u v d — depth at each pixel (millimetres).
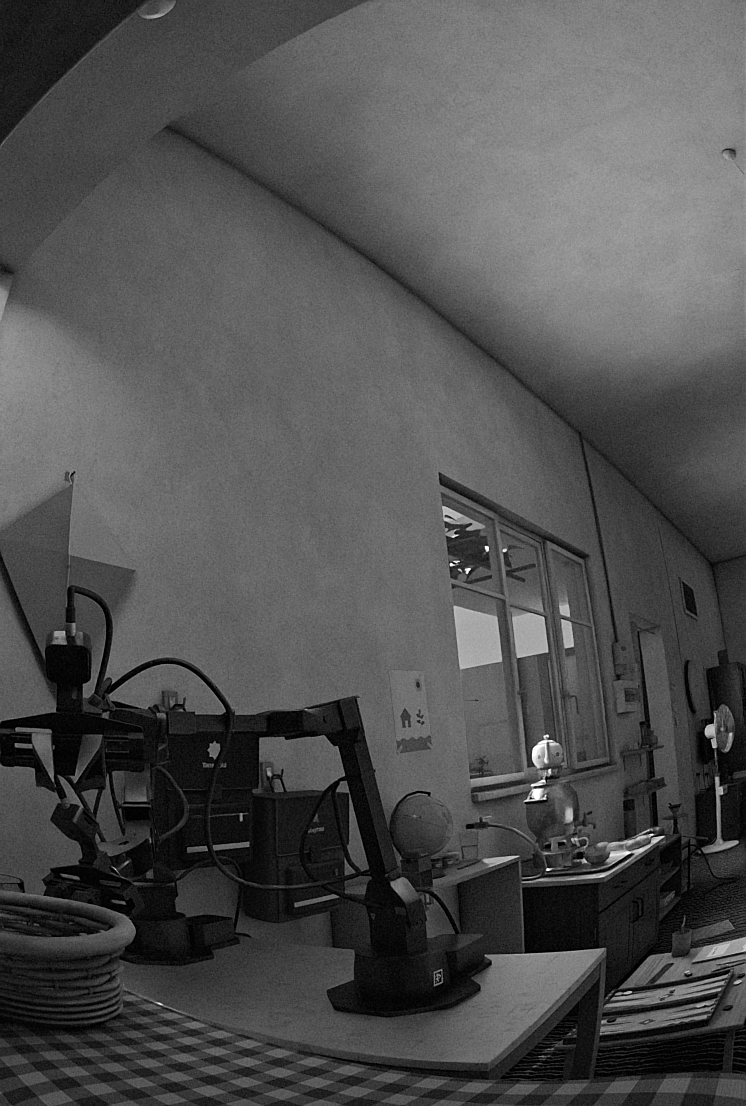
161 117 1099
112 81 954
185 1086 233
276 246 2466
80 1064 233
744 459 5394
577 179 2508
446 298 3333
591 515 4597
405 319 3135
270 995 863
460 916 2318
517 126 2227
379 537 2524
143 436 1775
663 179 2434
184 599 1761
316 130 2236
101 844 790
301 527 2198
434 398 3150
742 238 2736
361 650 2283
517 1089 219
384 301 3020
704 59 1596
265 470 2128
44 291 1588
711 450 5205
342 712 886
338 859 1724
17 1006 268
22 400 1489
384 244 2924
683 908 3363
